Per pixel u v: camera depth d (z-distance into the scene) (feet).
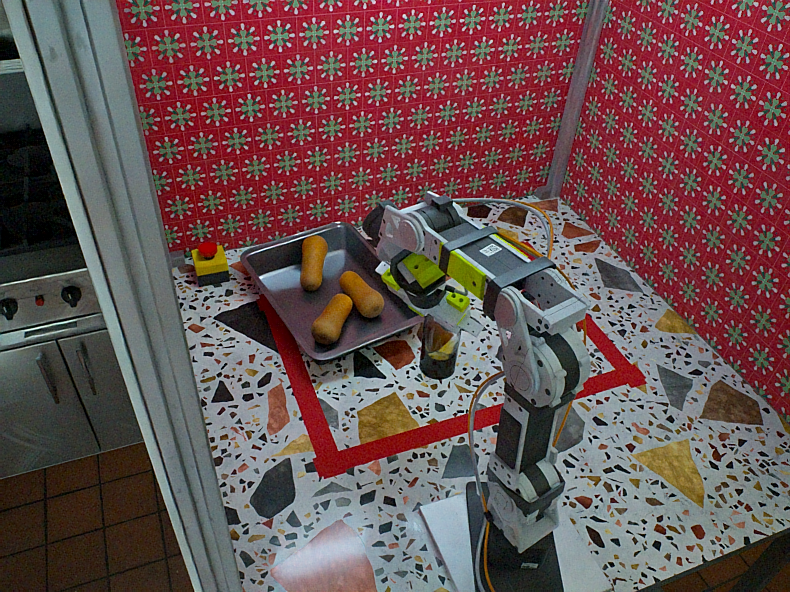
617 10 4.677
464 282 2.618
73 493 6.729
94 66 0.832
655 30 4.380
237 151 4.559
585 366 2.479
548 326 2.303
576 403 4.072
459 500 3.476
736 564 6.471
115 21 0.789
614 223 5.202
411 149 5.070
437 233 2.738
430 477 3.628
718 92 4.007
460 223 2.838
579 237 5.402
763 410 4.095
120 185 0.946
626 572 3.264
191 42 3.987
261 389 4.043
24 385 5.554
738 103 3.888
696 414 4.048
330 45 4.312
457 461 3.715
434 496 3.540
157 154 4.364
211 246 4.667
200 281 4.690
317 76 4.418
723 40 3.894
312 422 3.871
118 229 0.970
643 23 4.469
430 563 3.256
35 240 5.413
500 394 4.100
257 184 4.782
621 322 4.649
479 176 5.489
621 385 4.200
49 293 5.094
